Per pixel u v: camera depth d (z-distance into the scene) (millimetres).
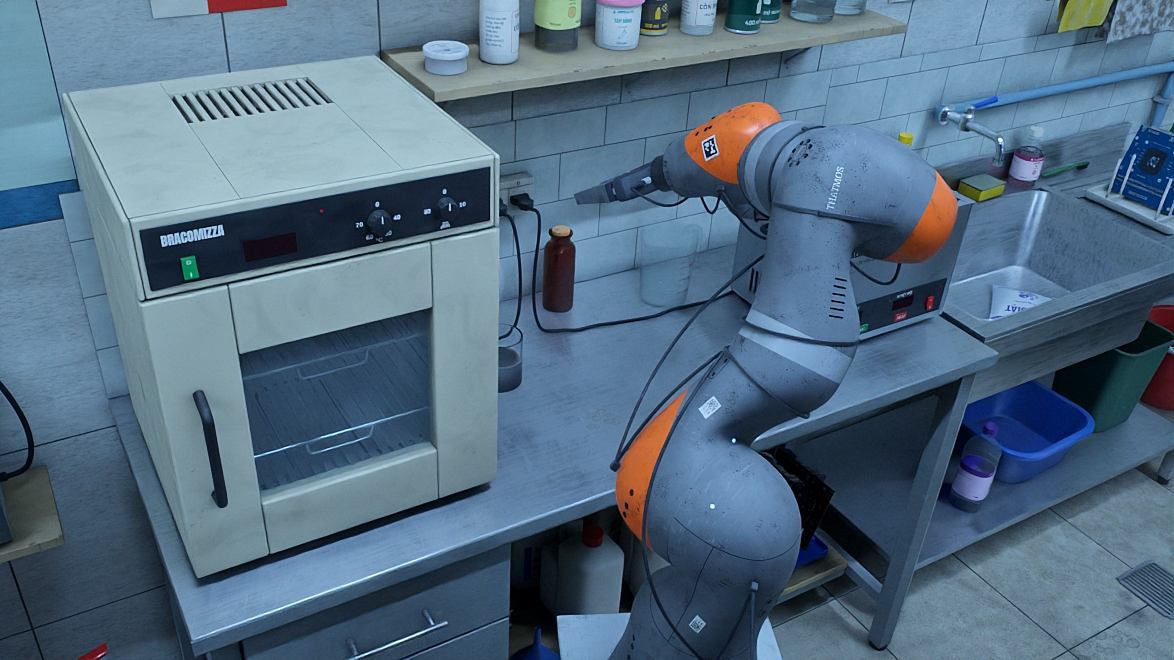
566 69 1677
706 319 2094
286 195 1199
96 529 1900
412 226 1304
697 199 2250
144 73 1549
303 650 1486
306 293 1275
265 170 1247
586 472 1677
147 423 1519
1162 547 2863
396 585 1517
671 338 2028
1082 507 2989
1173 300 3674
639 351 1983
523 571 2347
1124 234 2558
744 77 2150
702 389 1241
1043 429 2948
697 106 2119
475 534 1545
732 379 1215
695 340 2026
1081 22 2483
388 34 1712
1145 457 2904
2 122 1484
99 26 1486
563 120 1969
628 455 1291
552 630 2289
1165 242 2494
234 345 1260
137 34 1517
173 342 1217
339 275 1286
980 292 2700
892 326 2062
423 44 1752
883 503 2687
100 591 1973
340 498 1469
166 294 1185
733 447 1239
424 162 1289
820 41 1909
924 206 1177
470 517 1575
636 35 1776
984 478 2598
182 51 1561
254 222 1193
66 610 1955
